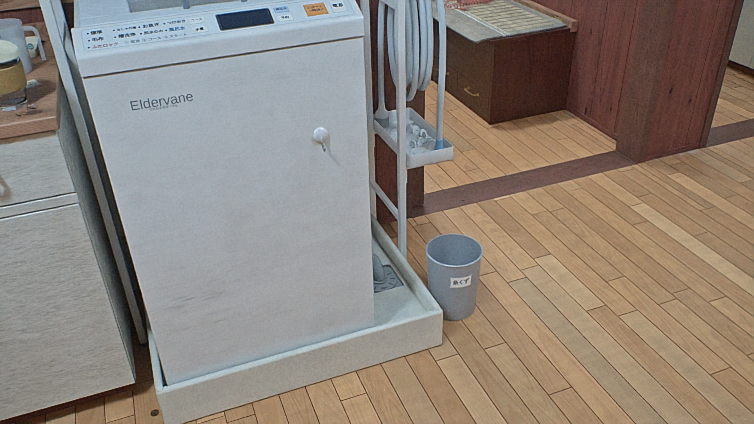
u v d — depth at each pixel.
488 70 3.126
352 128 1.513
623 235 2.408
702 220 2.475
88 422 1.753
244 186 1.485
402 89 1.883
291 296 1.690
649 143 2.834
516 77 3.155
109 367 1.709
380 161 2.376
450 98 3.533
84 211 1.510
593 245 2.361
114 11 1.367
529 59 3.131
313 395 1.808
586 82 3.163
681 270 2.224
